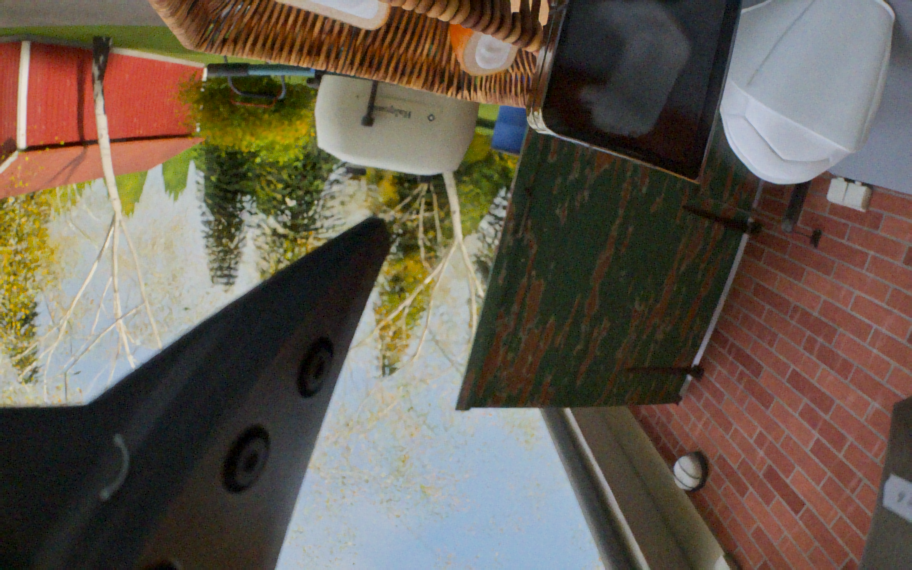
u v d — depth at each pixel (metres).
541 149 1.374
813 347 1.358
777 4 0.186
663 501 2.051
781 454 1.404
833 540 1.063
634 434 2.471
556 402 1.867
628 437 2.526
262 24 0.359
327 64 0.421
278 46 0.381
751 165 0.258
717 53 0.120
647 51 0.116
